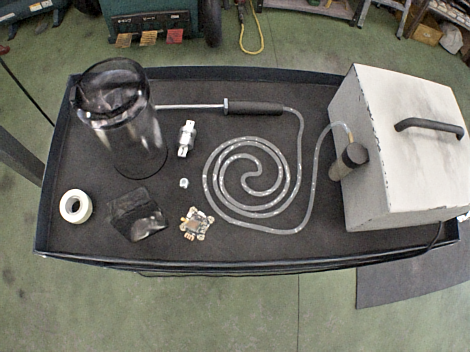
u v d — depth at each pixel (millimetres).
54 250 434
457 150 328
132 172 444
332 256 430
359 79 367
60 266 1152
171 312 1094
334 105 468
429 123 310
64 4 1620
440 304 1029
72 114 523
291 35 1604
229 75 539
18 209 1241
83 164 486
